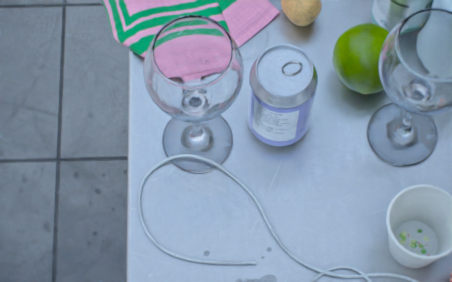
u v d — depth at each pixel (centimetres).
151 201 108.3
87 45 185.8
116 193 174.7
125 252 170.6
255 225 107.3
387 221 99.7
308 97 101.3
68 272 169.2
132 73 114.2
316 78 101.9
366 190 108.9
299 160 110.2
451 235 102.4
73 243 171.2
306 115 105.0
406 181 109.3
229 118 112.1
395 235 106.4
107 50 185.4
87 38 186.3
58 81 182.9
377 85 109.2
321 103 112.9
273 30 116.4
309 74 101.0
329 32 116.3
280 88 100.4
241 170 109.7
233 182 109.2
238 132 111.5
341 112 112.5
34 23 187.5
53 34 186.6
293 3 113.0
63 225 172.4
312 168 109.9
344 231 107.1
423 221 106.7
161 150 110.6
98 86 182.6
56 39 186.2
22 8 188.7
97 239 171.5
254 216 107.7
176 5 116.4
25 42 185.9
